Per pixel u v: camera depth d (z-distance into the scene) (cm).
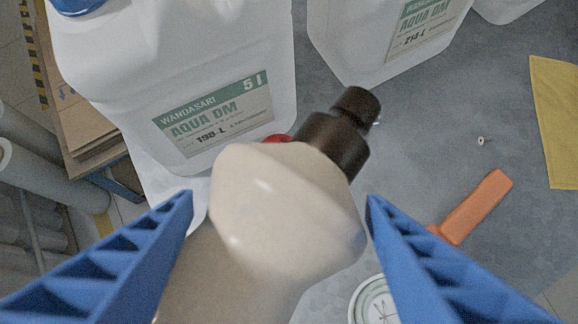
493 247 41.6
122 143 92.4
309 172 11.3
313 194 10.7
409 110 48.1
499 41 51.4
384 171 45.4
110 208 128.0
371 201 12.6
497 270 40.6
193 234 12.2
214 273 10.7
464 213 41.5
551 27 52.1
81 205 114.0
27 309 6.6
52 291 7.1
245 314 10.5
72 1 22.1
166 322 10.0
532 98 48.0
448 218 41.6
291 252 11.0
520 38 51.5
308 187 10.7
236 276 10.7
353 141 13.3
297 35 53.0
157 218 10.7
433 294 7.2
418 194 44.2
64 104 90.1
